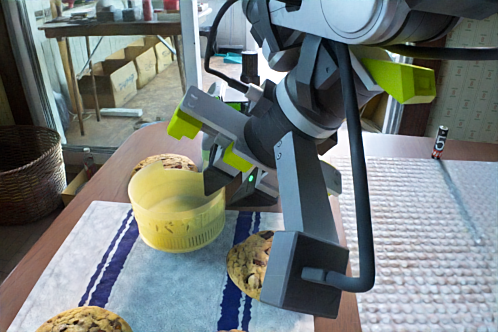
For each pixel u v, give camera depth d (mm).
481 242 352
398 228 376
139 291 310
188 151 529
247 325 281
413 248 355
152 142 554
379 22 158
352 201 424
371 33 164
